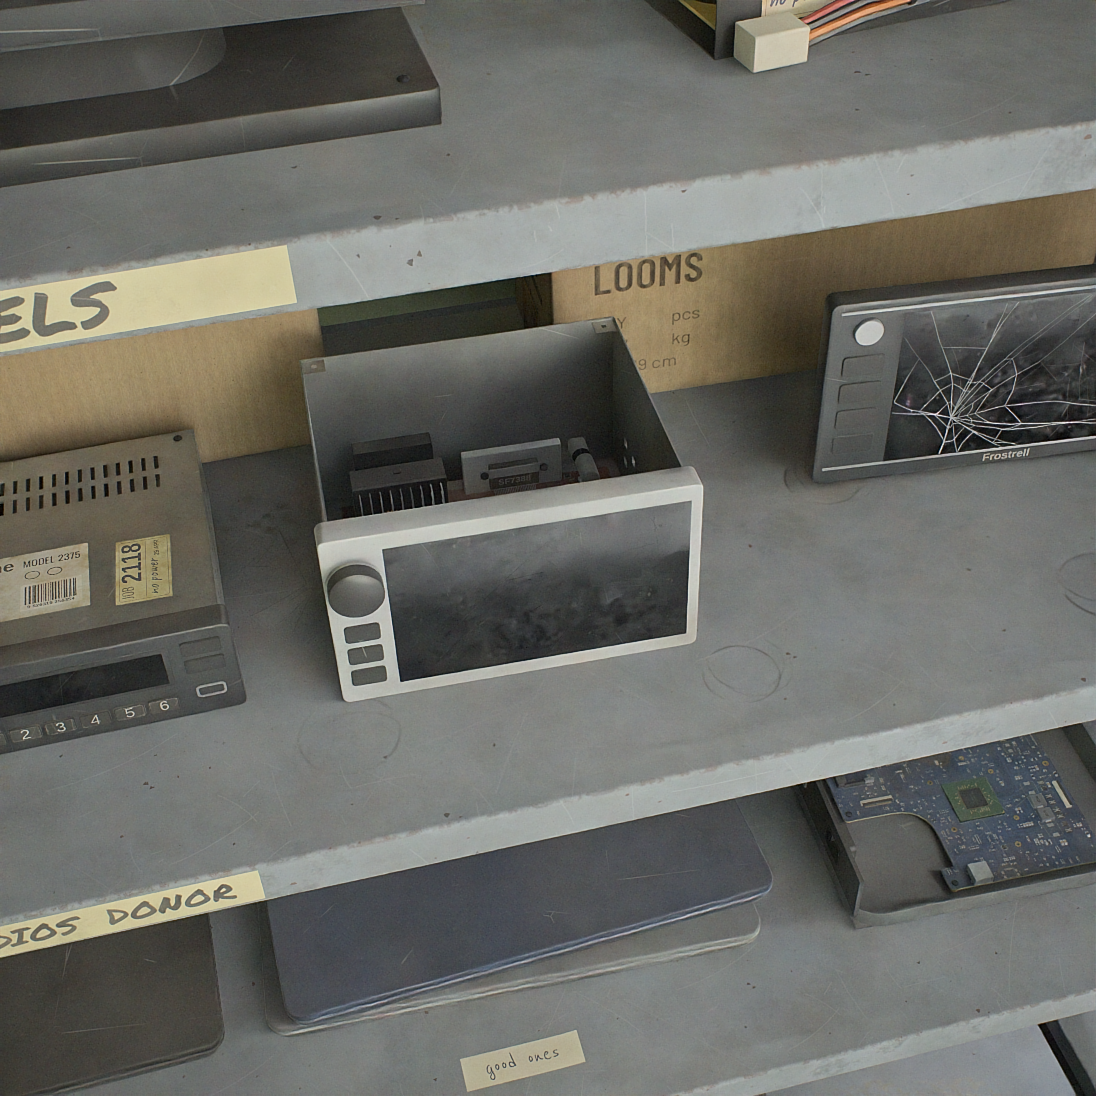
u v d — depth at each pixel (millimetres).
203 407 881
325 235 483
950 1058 1460
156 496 805
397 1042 965
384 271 496
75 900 673
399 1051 960
